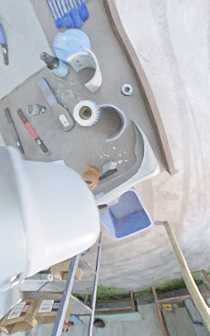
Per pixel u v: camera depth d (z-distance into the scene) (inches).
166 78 40.32
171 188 53.70
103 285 83.89
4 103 16.77
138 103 16.26
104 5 12.09
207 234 62.45
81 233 2.97
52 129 17.89
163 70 39.45
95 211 3.58
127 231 49.56
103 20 12.77
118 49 14.06
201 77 38.75
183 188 53.46
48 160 19.43
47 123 17.64
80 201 3.28
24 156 19.43
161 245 65.33
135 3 32.56
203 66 37.31
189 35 34.41
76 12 12.18
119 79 15.40
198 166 49.94
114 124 17.31
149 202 56.36
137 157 18.20
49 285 92.94
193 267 74.09
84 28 13.18
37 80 15.69
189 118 44.24
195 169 50.44
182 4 32.23
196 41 34.82
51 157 19.25
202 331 68.11
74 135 18.04
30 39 13.45
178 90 41.33
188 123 44.86
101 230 62.97
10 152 2.30
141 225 48.47
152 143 17.84
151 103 14.40
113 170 15.03
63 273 41.41
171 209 57.15
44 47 13.82
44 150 18.76
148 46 36.89
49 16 12.80
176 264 72.09
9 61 14.40
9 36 13.40
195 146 47.42
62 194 3.01
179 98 42.24
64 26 13.13
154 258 69.50
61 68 12.96
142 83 13.73
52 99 15.74
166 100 42.89
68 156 19.06
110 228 48.91
